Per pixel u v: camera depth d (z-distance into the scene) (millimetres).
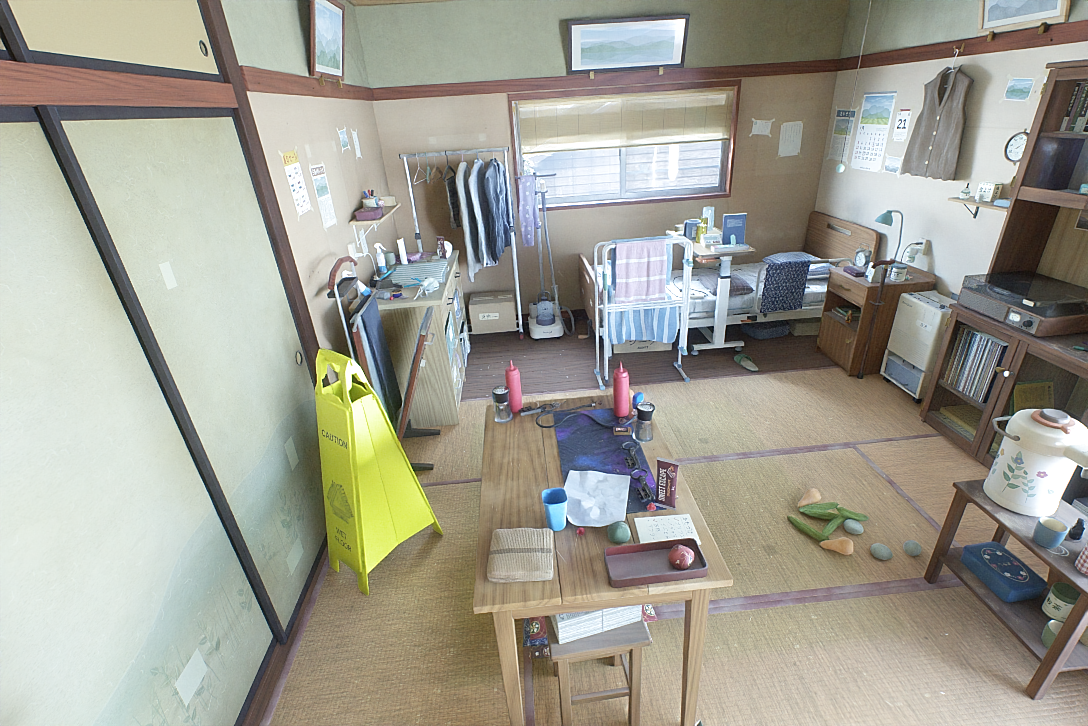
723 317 3656
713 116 4038
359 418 1871
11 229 1038
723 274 3519
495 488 1529
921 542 2142
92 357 1204
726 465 2664
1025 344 2242
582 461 1616
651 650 1790
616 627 1399
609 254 4444
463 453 2894
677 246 4460
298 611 2012
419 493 2181
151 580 1324
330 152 2806
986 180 2796
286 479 2012
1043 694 1560
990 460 2466
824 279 3992
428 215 4181
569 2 3620
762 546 2173
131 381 1316
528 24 3659
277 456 1957
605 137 4051
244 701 1673
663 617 1900
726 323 3791
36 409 1057
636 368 3695
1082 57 2283
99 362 1223
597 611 1350
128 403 1300
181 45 1590
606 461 1609
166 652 1354
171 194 1481
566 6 3629
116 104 1271
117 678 1195
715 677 1694
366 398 1876
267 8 2188
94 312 1221
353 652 1850
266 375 1929
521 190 3821
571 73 3785
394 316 2827
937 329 2839
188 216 1550
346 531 2030
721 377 3501
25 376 1040
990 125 2745
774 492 2462
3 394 993
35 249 1086
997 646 1731
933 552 1920
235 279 1776
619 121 4001
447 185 3706
